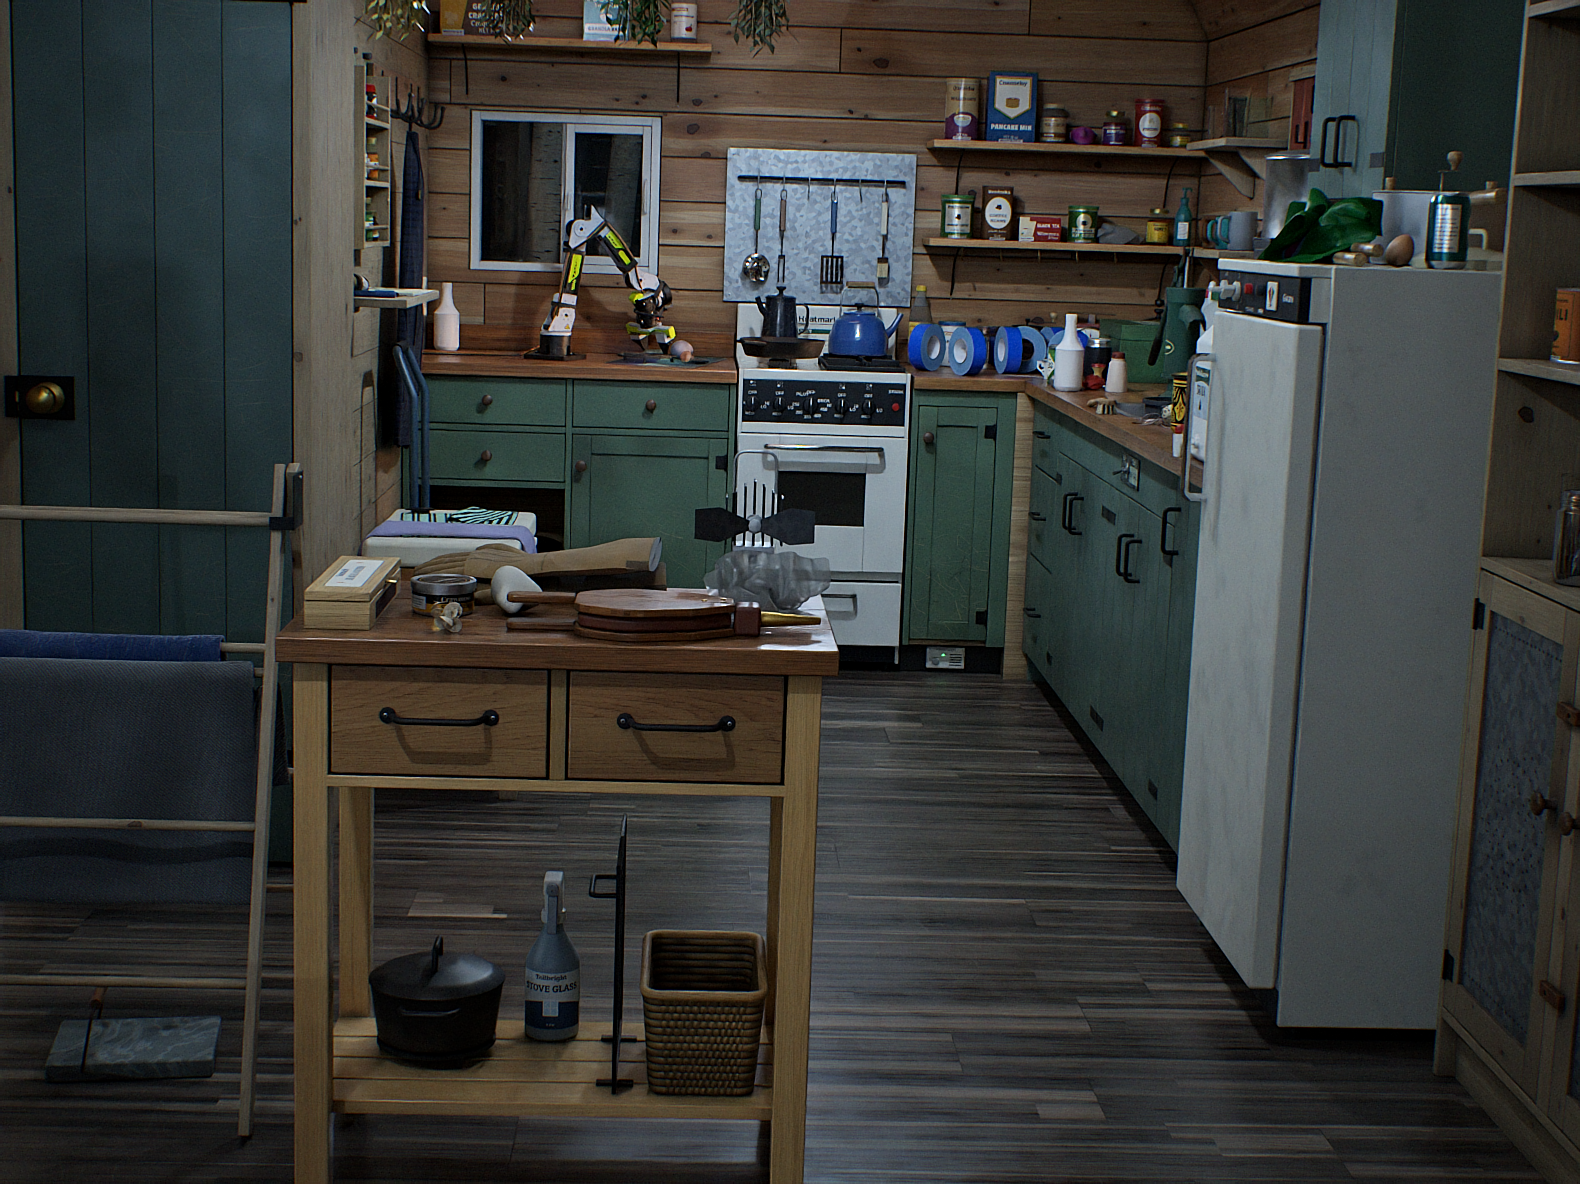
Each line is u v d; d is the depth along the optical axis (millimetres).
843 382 6579
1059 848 4897
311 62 4294
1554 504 3486
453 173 7022
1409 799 3693
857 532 6615
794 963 2945
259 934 3264
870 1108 3425
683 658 2851
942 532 6654
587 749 2884
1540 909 3214
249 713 3323
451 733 2873
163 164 4307
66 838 3329
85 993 3802
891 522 6614
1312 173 4638
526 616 3025
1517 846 3328
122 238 4328
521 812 5039
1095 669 5473
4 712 3298
